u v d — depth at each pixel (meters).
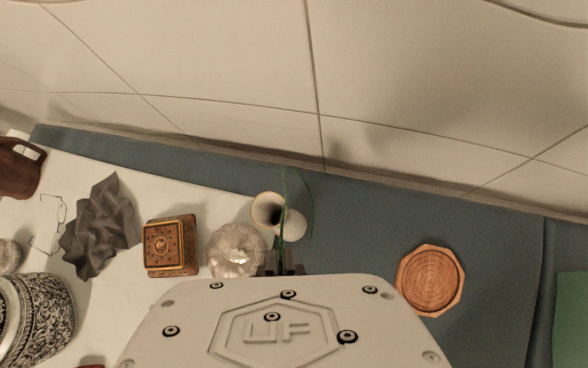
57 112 0.568
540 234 0.356
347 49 0.212
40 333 0.303
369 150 0.409
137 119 0.502
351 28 0.188
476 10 0.137
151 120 0.491
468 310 0.340
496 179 0.388
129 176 0.453
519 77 0.177
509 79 0.184
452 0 0.137
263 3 0.180
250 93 0.320
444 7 0.145
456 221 0.379
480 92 0.214
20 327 0.283
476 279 0.351
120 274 0.403
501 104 0.218
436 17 0.156
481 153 0.322
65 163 0.486
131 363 0.053
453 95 0.231
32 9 0.199
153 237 0.371
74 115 0.564
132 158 0.468
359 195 0.407
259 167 0.436
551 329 0.307
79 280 0.406
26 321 0.290
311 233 0.394
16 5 0.200
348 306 0.086
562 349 0.292
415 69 0.214
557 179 0.316
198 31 0.222
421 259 0.360
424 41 0.181
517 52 0.154
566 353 0.290
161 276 0.376
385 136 0.351
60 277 0.411
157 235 0.371
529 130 0.238
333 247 0.388
